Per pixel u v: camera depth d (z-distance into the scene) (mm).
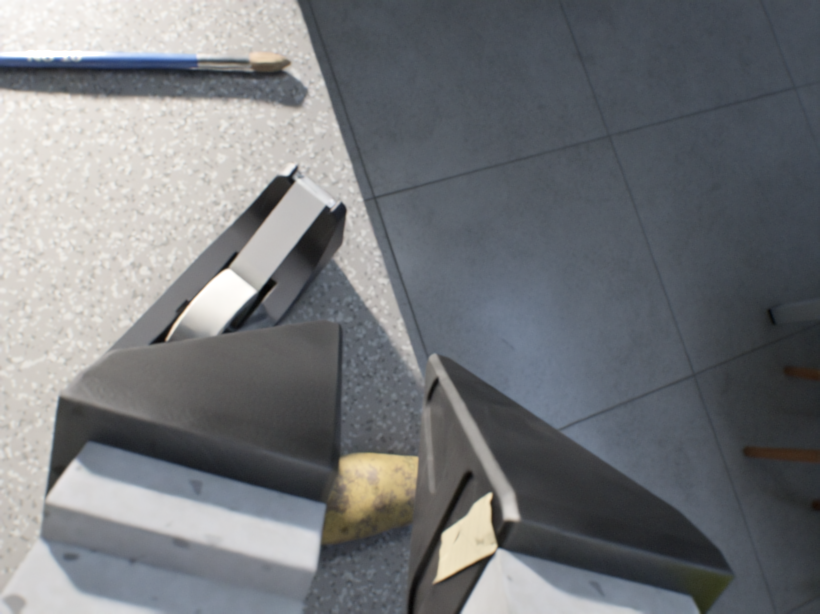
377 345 382
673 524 71
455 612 67
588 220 1444
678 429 1425
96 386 57
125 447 57
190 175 371
